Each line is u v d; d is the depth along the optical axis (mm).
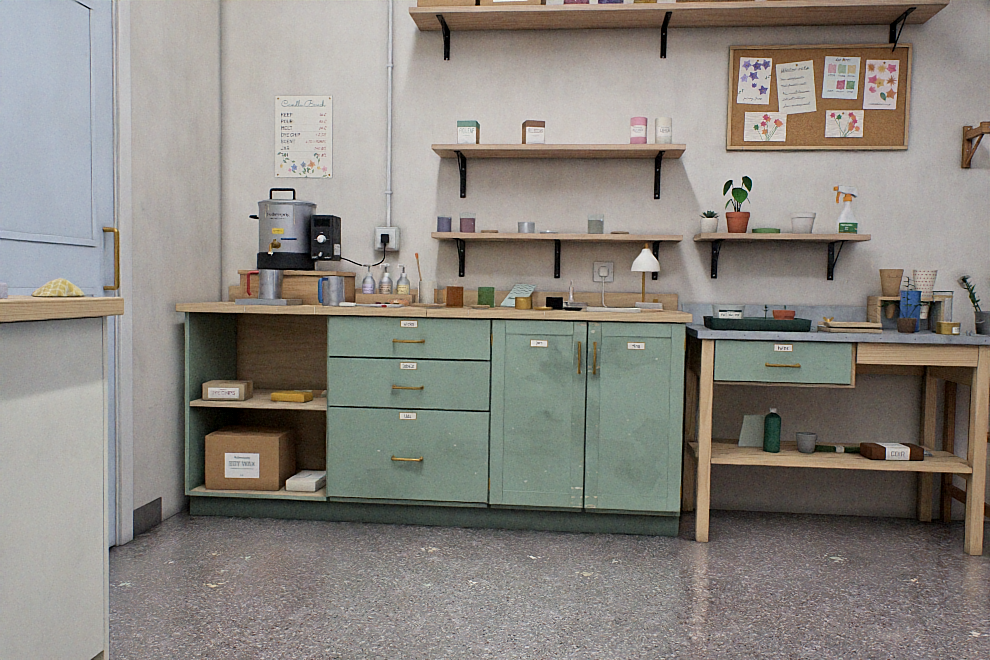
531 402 3227
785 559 3005
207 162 3672
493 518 3325
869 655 2226
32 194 2525
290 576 2741
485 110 3686
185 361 3374
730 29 3568
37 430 1685
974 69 3481
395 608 2485
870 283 3564
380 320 3269
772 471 3642
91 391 1867
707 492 3180
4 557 1598
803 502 3636
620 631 2348
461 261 3723
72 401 1798
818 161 3560
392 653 2183
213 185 3736
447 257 3735
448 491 3276
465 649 2214
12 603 1624
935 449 3572
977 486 3084
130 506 3080
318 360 3804
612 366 3190
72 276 2729
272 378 3829
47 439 1717
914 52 3501
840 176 3554
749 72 3557
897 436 3584
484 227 3712
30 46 2503
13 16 2428
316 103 3755
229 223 3825
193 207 3550
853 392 3593
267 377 3831
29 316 1591
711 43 3578
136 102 3086
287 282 3490
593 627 2372
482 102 3685
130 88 3018
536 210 3686
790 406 3621
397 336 3265
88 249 2814
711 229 3454
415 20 3547
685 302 3643
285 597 2558
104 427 1921
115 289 2904
